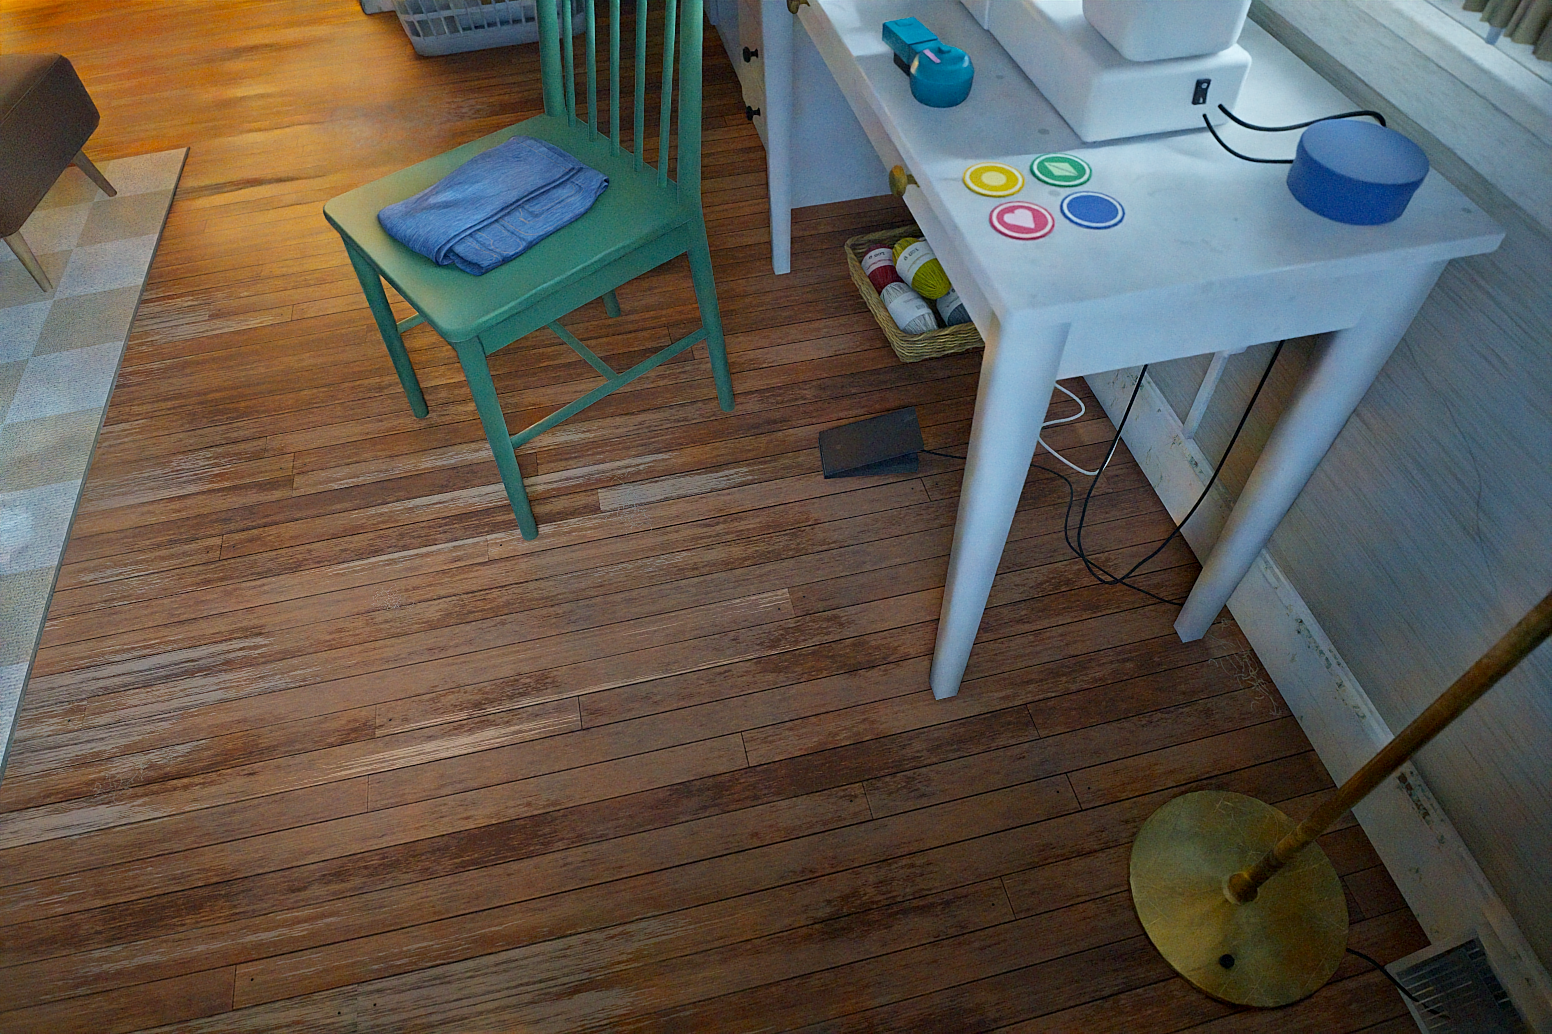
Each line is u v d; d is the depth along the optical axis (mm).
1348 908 1194
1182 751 1336
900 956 1175
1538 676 962
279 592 1540
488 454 1721
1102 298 795
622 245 1352
